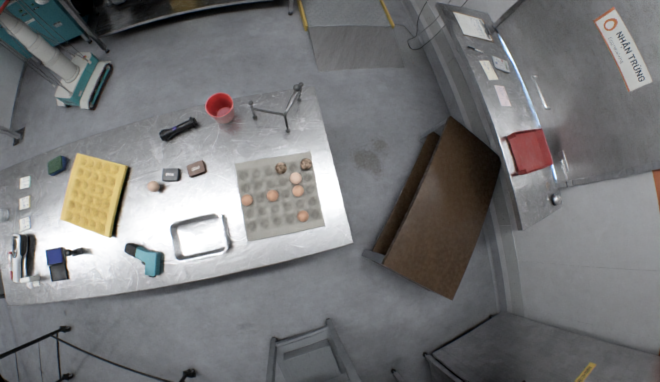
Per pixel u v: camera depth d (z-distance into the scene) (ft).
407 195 5.770
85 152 2.366
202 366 4.474
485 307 6.368
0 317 2.873
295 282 5.364
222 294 4.940
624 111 2.491
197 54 5.716
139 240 2.414
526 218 3.783
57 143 4.349
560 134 3.869
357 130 6.350
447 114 7.165
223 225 2.698
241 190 2.752
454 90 6.818
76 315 3.820
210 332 4.700
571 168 3.767
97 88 4.840
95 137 2.433
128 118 5.017
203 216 2.528
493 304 6.452
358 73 6.681
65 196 2.133
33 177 2.064
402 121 6.718
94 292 2.122
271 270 5.293
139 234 2.426
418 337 5.759
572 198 3.915
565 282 4.177
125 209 2.425
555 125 3.935
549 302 4.616
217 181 2.765
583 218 3.697
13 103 3.609
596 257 3.419
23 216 1.932
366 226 5.964
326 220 2.984
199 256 2.443
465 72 6.166
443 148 5.157
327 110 6.260
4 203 1.831
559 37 3.241
